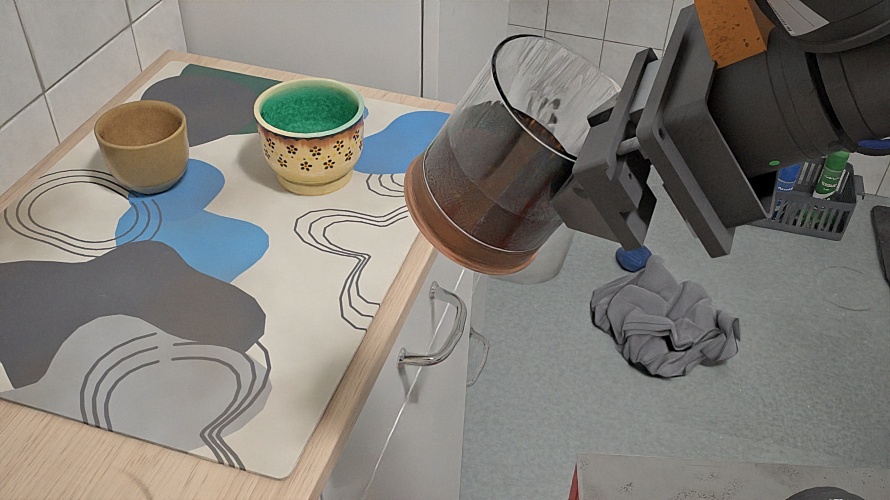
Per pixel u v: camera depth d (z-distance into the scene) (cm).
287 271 74.7
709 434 169.2
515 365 180.8
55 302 71.2
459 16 102.7
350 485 75.0
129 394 64.4
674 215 219.3
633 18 217.0
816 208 221.5
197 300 71.8
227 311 71.0
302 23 99.9
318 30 99.9
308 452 61.5
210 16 103.1
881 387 179.3
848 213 212.0
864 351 186.6
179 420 62.8
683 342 176.3
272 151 78.9
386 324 71.0
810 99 33.6
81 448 61.2
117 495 58.5
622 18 217.8
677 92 35.7
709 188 36.1
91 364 66.4
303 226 79.2
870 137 34.2
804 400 176.1
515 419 170.5
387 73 100.8
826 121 33.8
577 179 35.4
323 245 77.3
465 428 168.5
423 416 99.3
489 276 199.7
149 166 78.2
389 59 99.5
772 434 169.6
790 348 186.6
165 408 63.5
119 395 64.3
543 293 197.0
